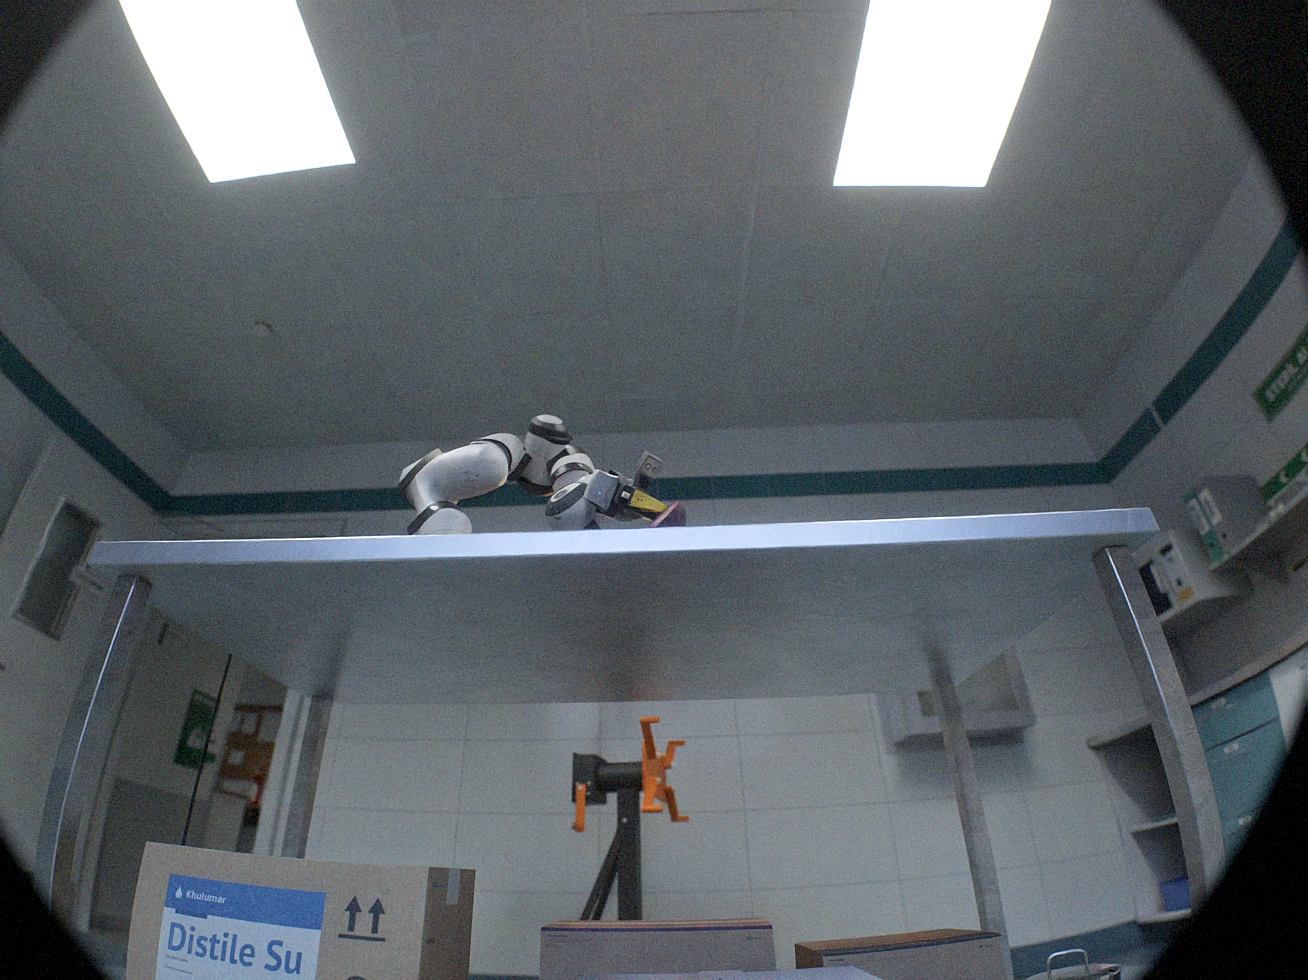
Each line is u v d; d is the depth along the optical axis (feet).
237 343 9.719
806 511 10.652
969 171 7.302
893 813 8.009
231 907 2.288
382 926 2.237
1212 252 7.828
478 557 2.767
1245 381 7.469
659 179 7.568
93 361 9.664
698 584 3.021
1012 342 9.844
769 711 8.874
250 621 3.445
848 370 10.455
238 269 8.507
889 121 6.824
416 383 10.617
